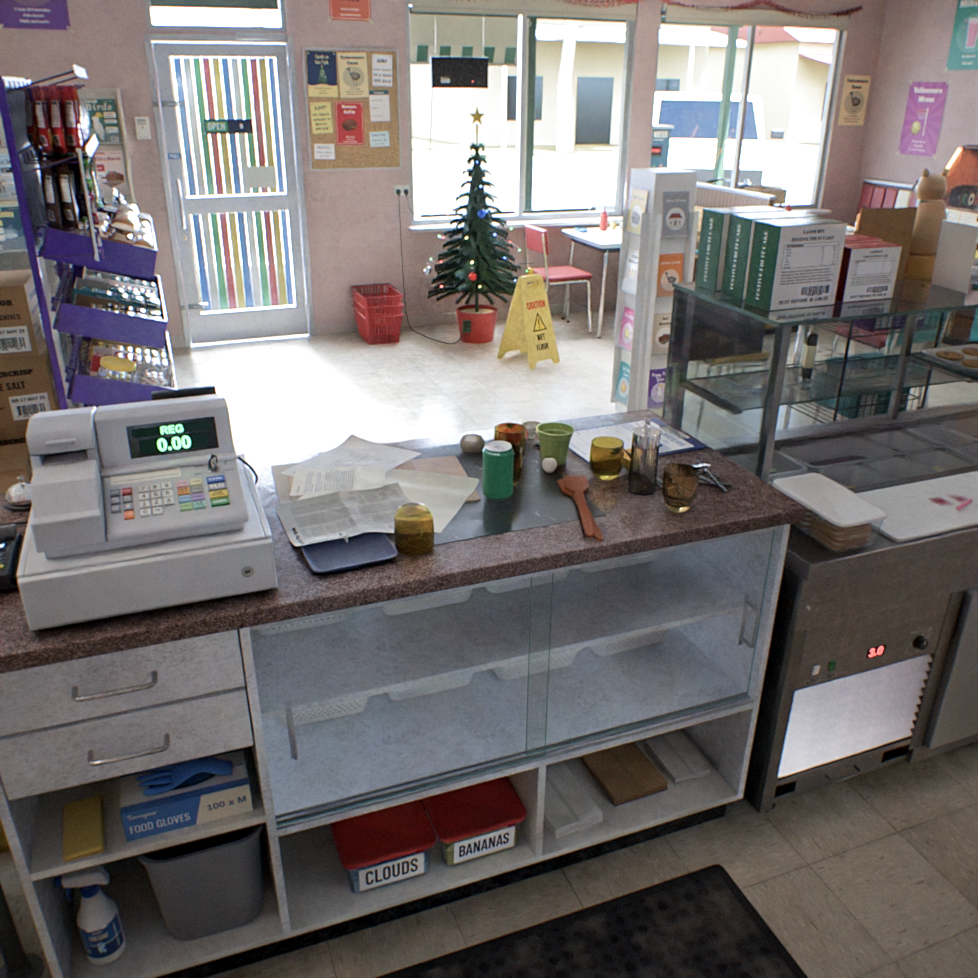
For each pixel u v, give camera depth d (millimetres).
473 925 2052
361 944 2002
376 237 6774
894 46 7546
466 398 5529
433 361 6265
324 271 6734
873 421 2816
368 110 6370
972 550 2174
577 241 7035
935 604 2210
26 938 1999
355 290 6654
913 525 2116
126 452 1570
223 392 5603
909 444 2769
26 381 4056
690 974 1929
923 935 2027
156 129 5921
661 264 3643
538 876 2184
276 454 4670
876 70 7772
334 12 6039
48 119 2819
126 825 1652
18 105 3059
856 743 2334
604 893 2138
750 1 7049
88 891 1745
